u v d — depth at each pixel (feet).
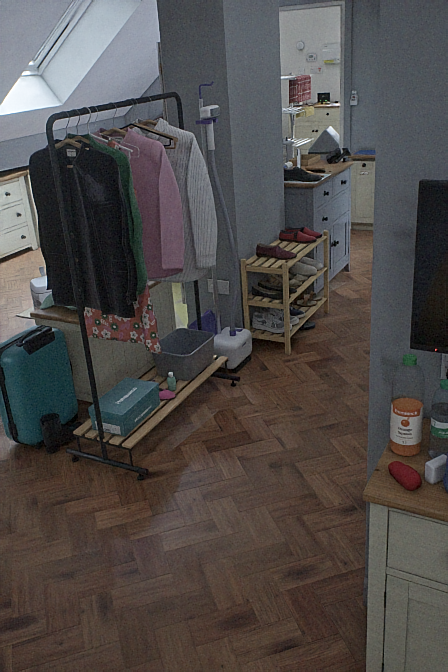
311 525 8.573
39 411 10.452
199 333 11.939
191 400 11.783
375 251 5.686
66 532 8.786
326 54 31.663
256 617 7.284
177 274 10.511
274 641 6.983
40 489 9.692
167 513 8.991
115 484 9.671
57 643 7.162
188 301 13.843
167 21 11.608
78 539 8.644
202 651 6.933
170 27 11.625
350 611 7.273
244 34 11.830
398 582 5.392
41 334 10.270
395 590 5.441
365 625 7.092
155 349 9.564
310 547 8.210
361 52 19.989
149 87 23.827
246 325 13.385
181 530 8.658
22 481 9.906
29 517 9.126
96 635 7.218
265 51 12.662
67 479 9.869
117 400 10.038
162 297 12.596
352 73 20.347
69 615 7.499
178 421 11.158
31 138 20.803
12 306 16.866
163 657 6.900
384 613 5.605
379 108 5.207
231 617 7.308
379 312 5.894
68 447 10.317
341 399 11.451
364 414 10.953
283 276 12.529
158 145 8.823
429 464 5.125
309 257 15.023
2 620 7.508
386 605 5.552
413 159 5.238
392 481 5.233
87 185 8.396
